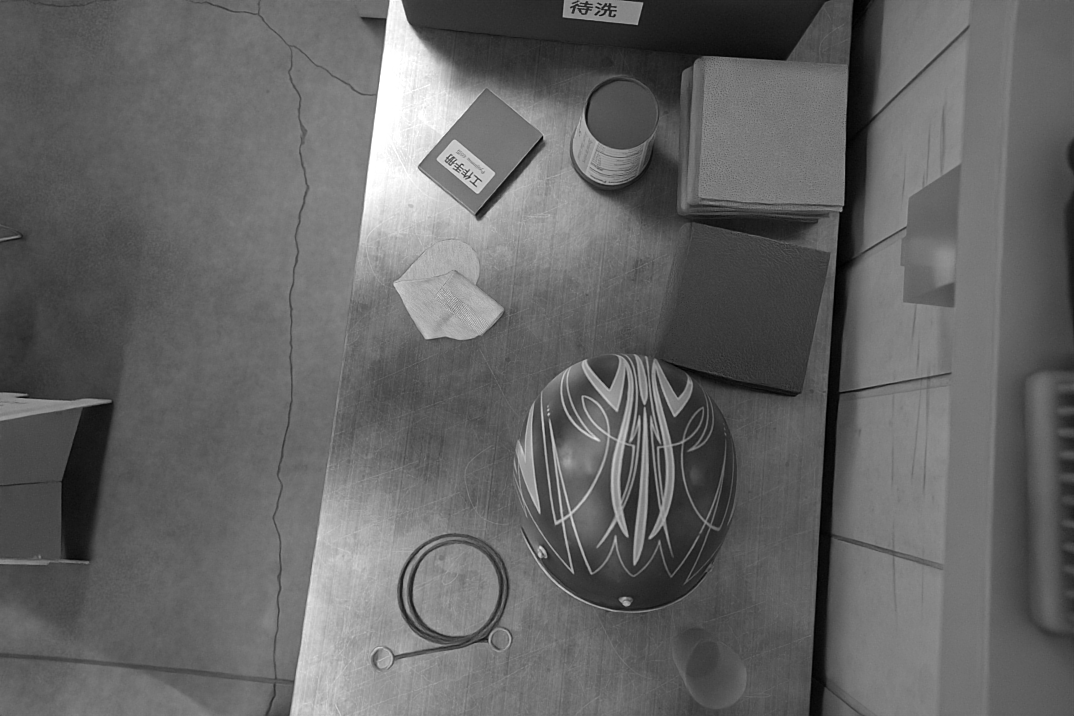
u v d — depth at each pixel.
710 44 0.937
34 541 1.525
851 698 0.845
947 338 0.719
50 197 1.793
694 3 0.858
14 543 1.468
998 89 0.297
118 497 1.713
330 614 0.889
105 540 1.702
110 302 1.765
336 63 1.834
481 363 0.923
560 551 0.680
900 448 0.786
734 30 0.902
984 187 0.299
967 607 0.280
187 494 1.714
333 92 1.825
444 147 0.943
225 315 1.762
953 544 0.293
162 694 1.664
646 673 0.881
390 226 0.943
